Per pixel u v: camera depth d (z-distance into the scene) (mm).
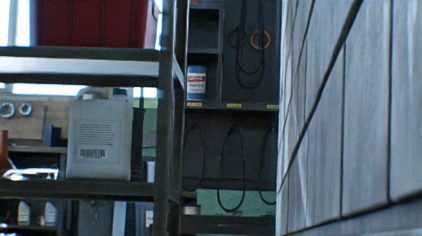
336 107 753
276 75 5809
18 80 3910
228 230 5375
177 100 3878
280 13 5845
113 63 3586
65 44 3579
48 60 3574
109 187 3261
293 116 1739
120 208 9582
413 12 387
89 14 3577
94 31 3573
